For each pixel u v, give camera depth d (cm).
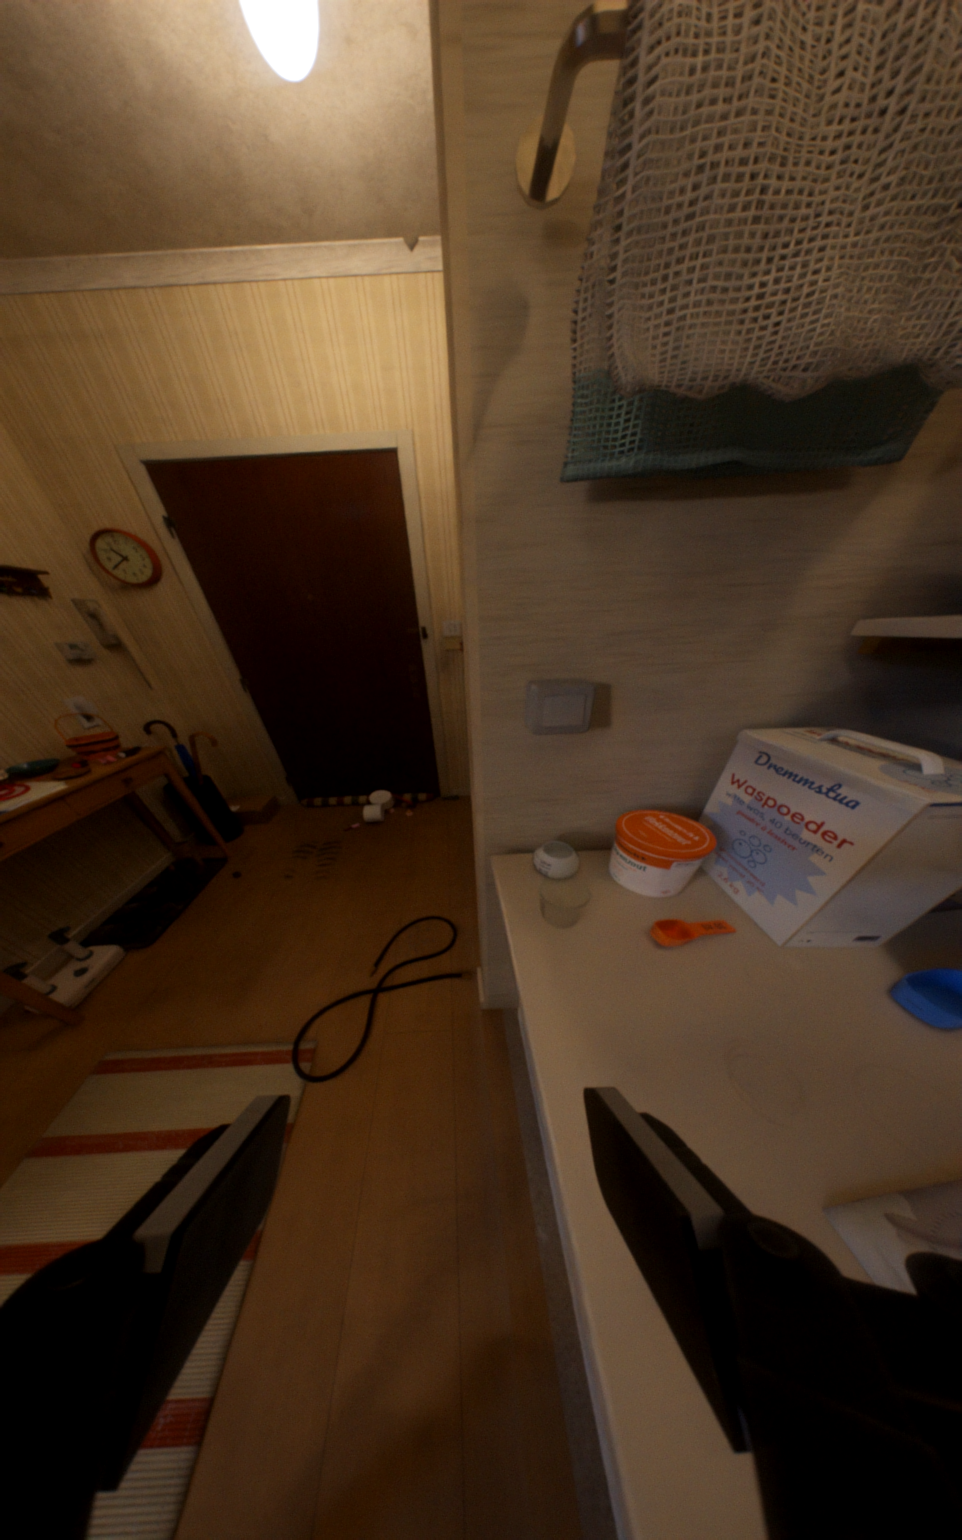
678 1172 5.5
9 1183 71.9
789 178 15.9
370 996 105.4
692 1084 27.3
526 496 29.9
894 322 17.6
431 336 109.9
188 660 169.4
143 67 65.6
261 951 122.2
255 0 52.2
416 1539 42.4
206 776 179.4
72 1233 65.4
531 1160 71.7
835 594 35.3
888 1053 28.5
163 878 145.4
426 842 179.2
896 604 36.1
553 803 51.9
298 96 70.1
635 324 18.1
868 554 33.2
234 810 198.6
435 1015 99.3
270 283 103.0
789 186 15.4
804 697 42.3
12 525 119.5
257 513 135.7
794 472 29.4
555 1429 47.8
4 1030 101.1
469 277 22.9
